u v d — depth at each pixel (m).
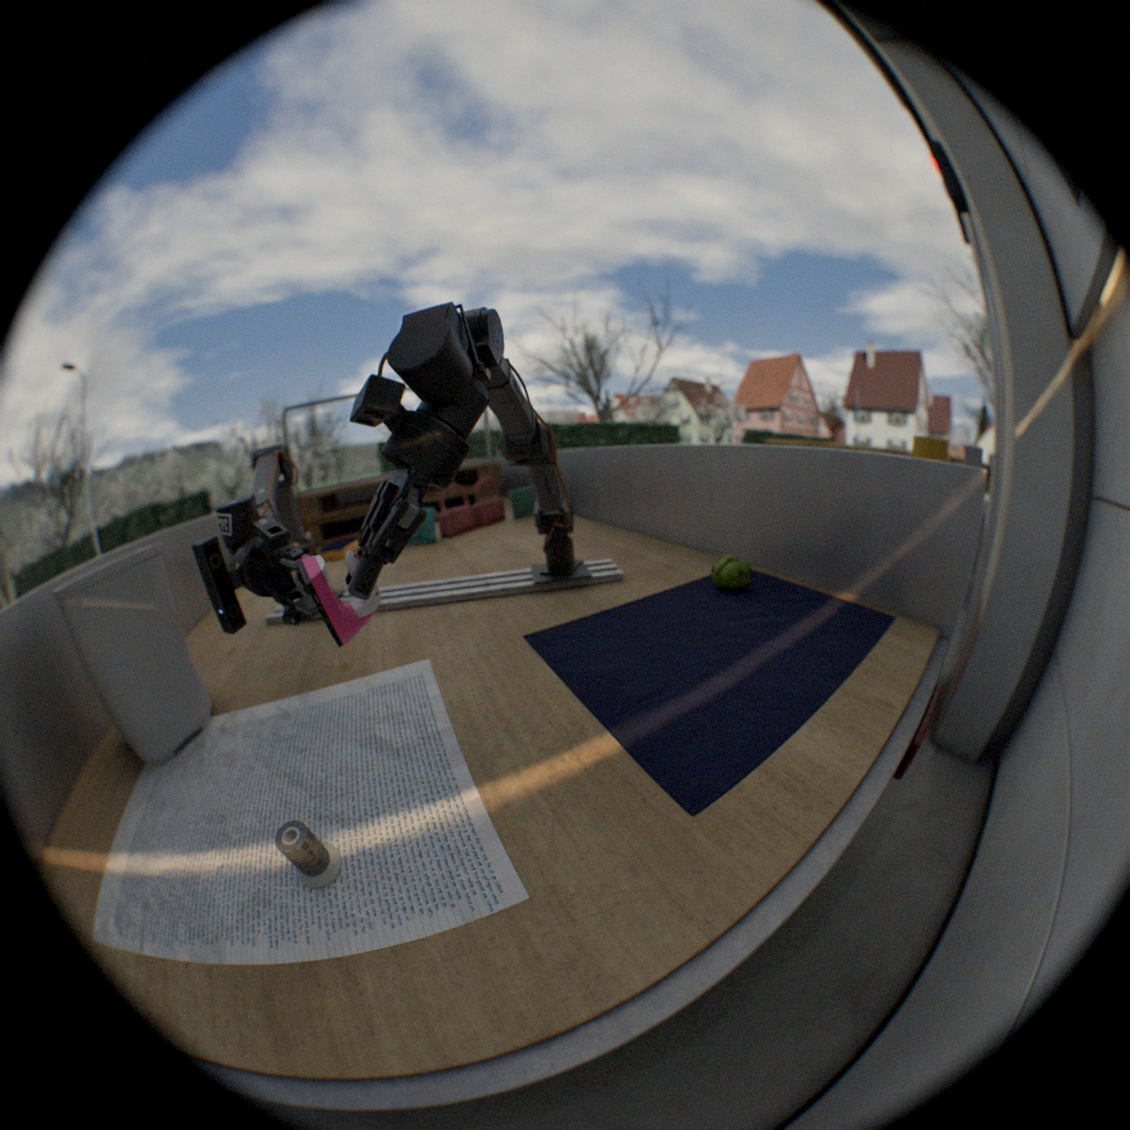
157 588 0.282
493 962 0.161
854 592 0.676
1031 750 0.380
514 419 0.498
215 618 0.768
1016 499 0.512
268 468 0.507
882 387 25.025
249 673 0.510
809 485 0.723
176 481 14.494
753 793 0.295
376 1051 0.068
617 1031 0.116
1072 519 0.377
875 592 0.629
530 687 0.498
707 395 49.684
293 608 0.325
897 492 0.543
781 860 0.220
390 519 0.257
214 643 0.617
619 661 0.546
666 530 1.212
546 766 0.359
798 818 0.255
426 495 1.856
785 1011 0.284
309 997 0.089
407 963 0.148
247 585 0.322
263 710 0.415
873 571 0.626
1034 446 0.422
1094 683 0.190
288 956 0.115
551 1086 0.196
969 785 0.597
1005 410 0.652
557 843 0.268
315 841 0.208
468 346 0.283
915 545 0.531
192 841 0.171
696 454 1.009
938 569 0.493
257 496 0.462
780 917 0.182
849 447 12.997
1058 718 0.300
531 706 0.458
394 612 0.771
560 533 0.844
